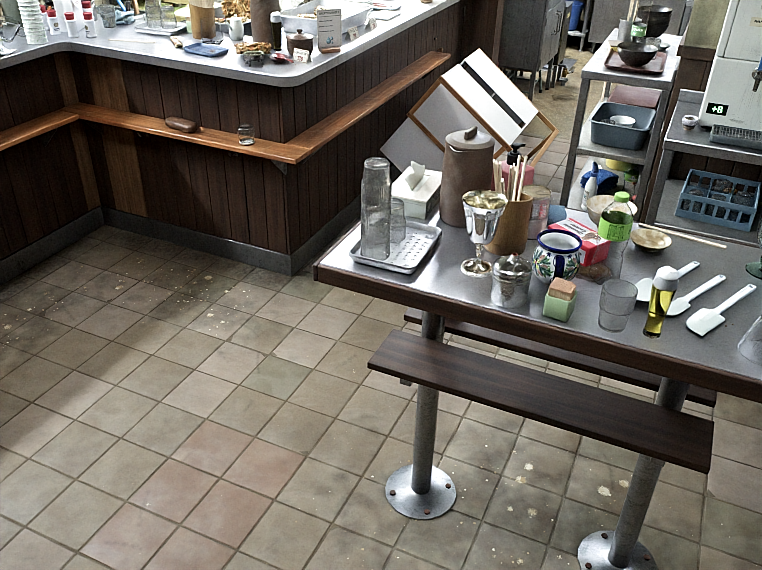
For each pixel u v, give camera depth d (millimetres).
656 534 2103
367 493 2208
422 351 1807
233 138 2943
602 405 1652
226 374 2668
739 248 1679
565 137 4816
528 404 1650
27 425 2422
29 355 2736
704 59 2860
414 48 3939
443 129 3599
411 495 2190
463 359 1784
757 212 2882
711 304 1476
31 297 3067
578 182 3815
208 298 3091
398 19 3419
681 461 1517
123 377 2641
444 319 1844
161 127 3029
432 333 1849
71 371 2665
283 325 2938
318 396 2578
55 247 3367
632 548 1937
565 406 1647
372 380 2659
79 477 2238
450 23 4366
